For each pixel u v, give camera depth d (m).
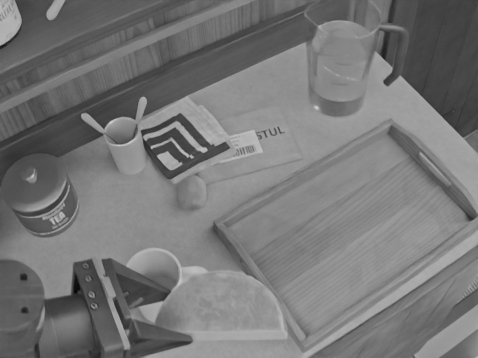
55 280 0.880
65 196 0.885
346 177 0.959
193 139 1.002
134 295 0.590
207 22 0.999
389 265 0.868
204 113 1.038
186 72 1.032
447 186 0.929
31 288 0.436
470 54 1.642
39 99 0.924
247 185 0.968
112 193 0.967
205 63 1.041
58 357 0.499
